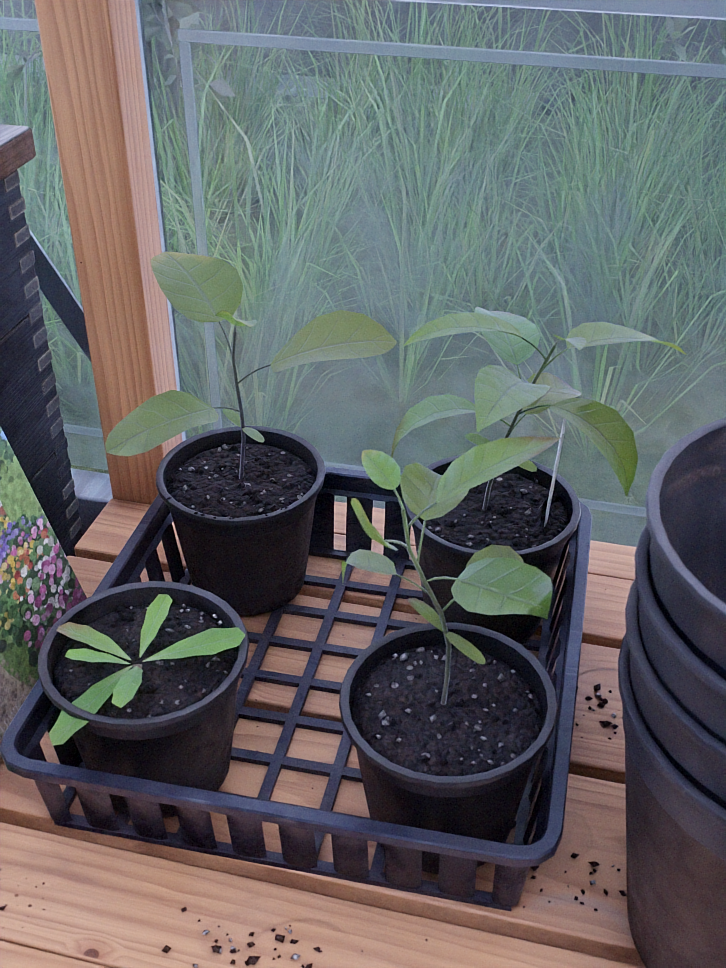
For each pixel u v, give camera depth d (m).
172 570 0.722
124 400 0.765
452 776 0.491
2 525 0.625
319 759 0.615
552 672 0.622
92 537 0.778
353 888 0.551
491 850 0.495
